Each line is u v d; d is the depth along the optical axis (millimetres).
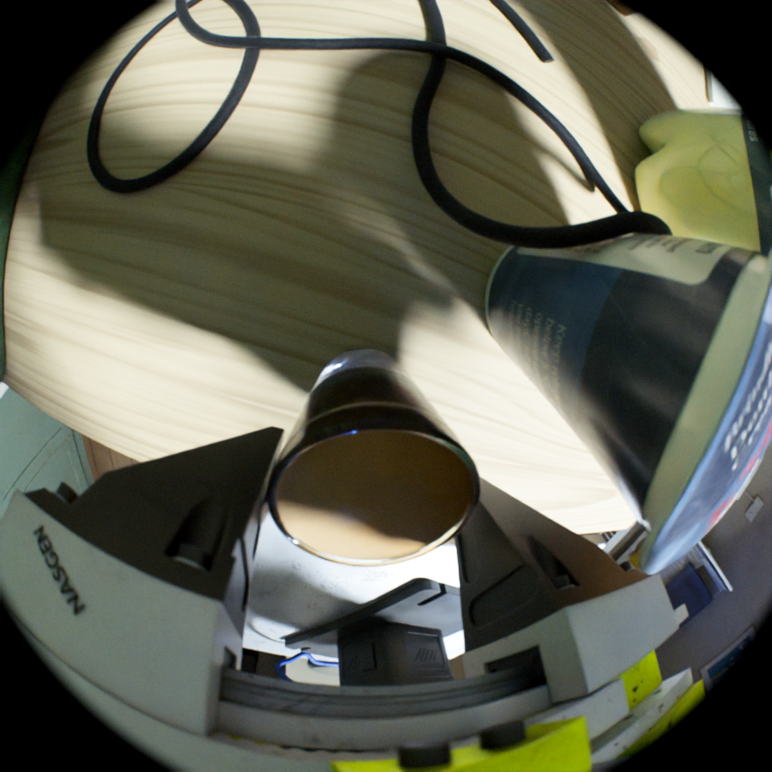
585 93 72
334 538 75
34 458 533
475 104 78
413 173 90
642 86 62
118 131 58
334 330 112
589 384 52
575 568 54
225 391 116
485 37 61
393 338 115
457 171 91
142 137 64
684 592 957
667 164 63
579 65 64
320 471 64
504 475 155
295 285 103
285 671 867
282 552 169
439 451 65
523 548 61
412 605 202
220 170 80
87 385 104
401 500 70
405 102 77
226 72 60
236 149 77
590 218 100
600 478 173
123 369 105
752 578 507
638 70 56
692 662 553
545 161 89
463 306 113
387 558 81
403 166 88
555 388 69
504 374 128
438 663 198
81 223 72
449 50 59
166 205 81
